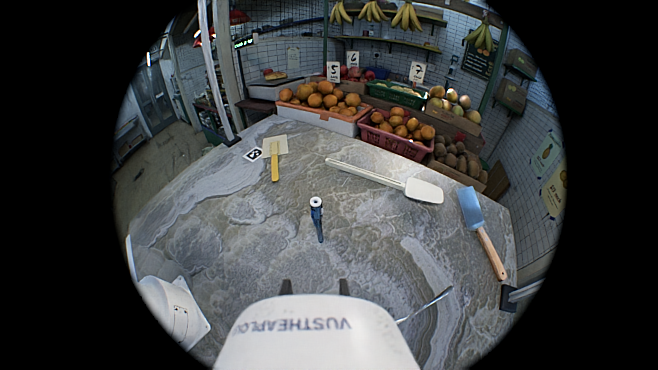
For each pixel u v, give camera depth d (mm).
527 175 744
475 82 1183
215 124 1689
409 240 281
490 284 189
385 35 1400
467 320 152
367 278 231
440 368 100
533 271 384
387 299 204
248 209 314
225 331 138
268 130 560
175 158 1834
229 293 188
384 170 422
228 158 437
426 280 222
